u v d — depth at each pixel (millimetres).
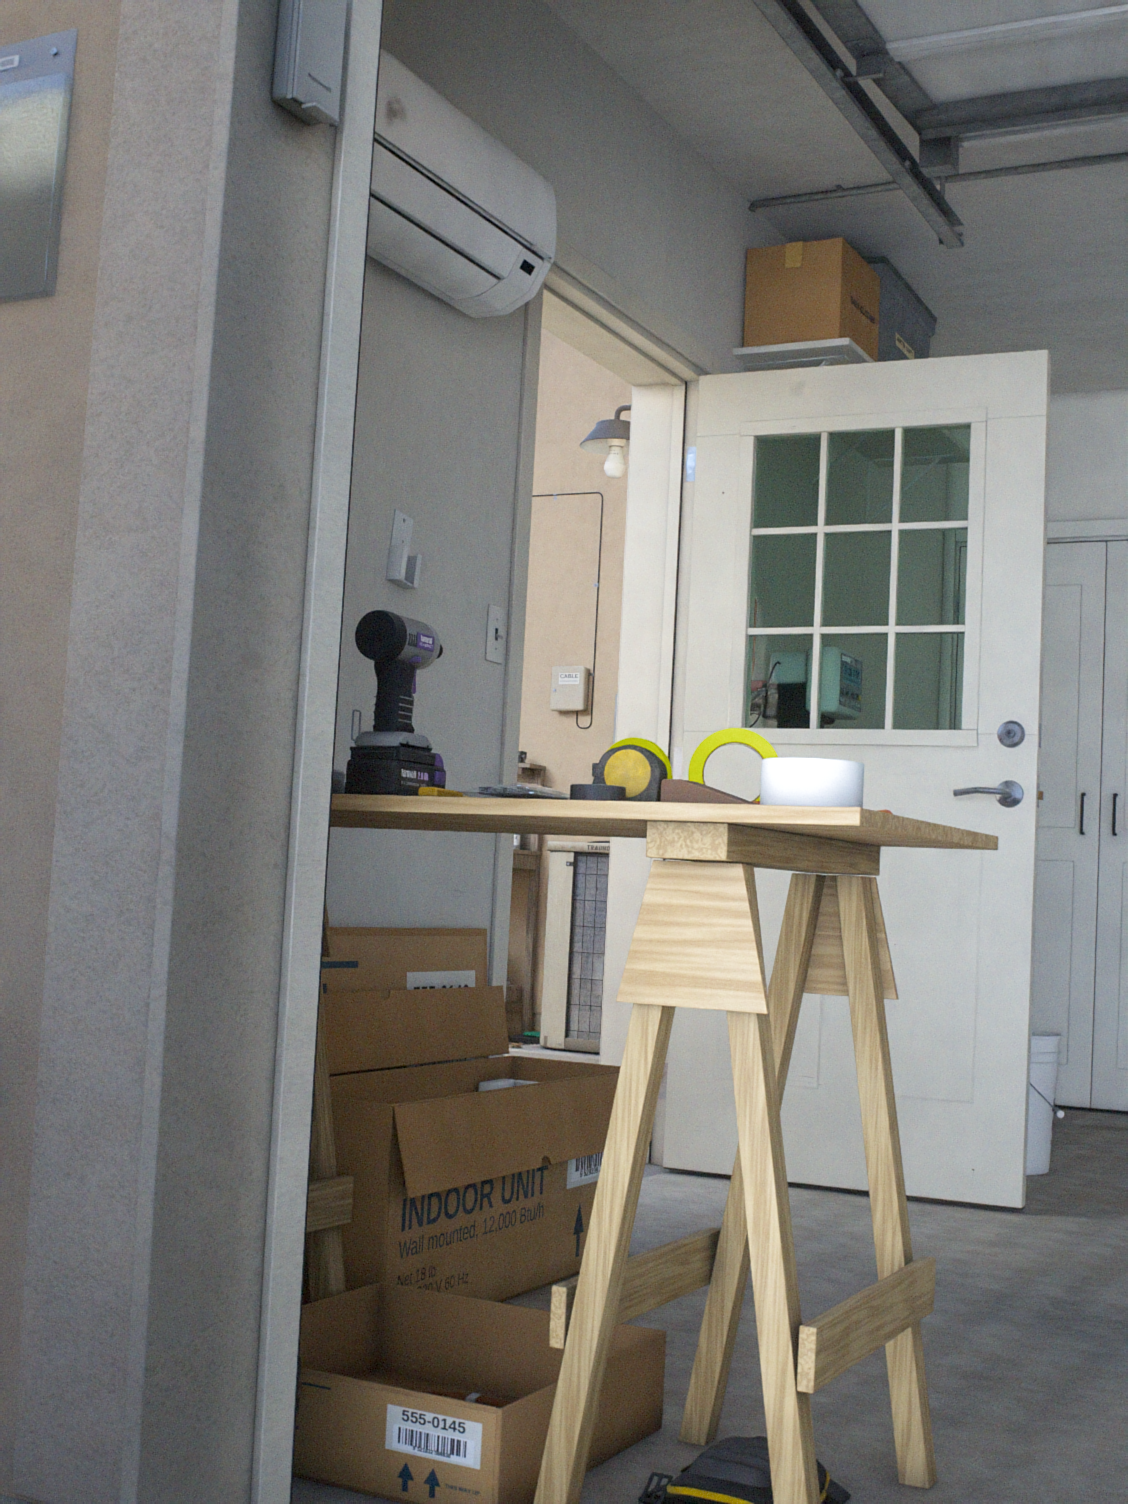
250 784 1632
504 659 3733
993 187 4737
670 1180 4331
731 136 4513
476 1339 2422
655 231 4387
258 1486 1632
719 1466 1960
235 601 1610
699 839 1831
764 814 1780
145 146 1644
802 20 3196
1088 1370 2681
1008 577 4223
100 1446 1526
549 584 8512
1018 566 4215
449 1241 2805
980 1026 4151
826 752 4372
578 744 8360
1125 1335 2918
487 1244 2913
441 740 3512
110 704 1597
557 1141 3068
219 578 1590
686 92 4275
